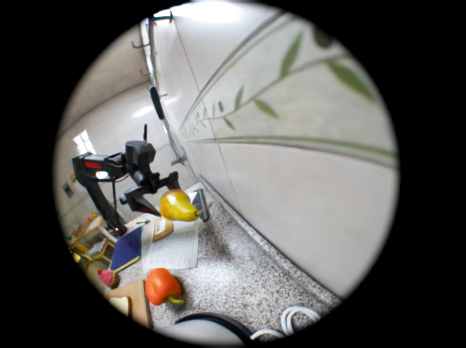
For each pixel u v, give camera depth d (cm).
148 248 26.7
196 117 18.2
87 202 102.7
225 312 9.7
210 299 12.4
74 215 80.7
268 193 10.8
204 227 31.0
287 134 5.8
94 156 19.0
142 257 23.3
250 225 23.0
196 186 57.7
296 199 7.6
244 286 13.9
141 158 18.0
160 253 24.4
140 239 30.6
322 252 6.3
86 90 41.3
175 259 22.3
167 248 26.0
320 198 5.4
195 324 5.7
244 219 24.9
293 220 8.9
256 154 9.5
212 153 20.7
